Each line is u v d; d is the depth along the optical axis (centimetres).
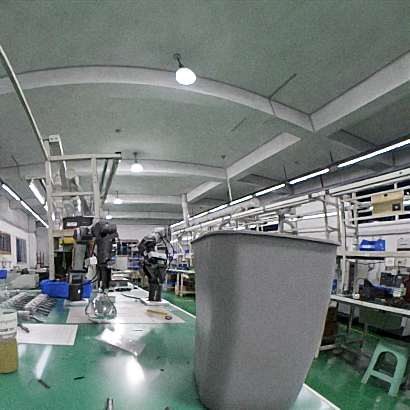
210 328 29.2
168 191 661.1
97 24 115.4
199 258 35.2
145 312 100.7
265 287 21.4
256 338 23.1
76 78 191.4
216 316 27.3
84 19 110.8
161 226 1169.3
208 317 30.3
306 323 18.2
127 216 1015.0
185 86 163.9
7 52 162.6
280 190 360.3
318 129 105.4
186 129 289.0
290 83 86.3
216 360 27.8
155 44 126.1
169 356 52.4
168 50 129.1
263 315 22.1
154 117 276.6
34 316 103.7
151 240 104.5
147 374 44.9
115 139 370.6
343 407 61.6
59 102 266.3
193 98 176.6
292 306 19.3
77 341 68.8
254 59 86.5
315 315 17.1
